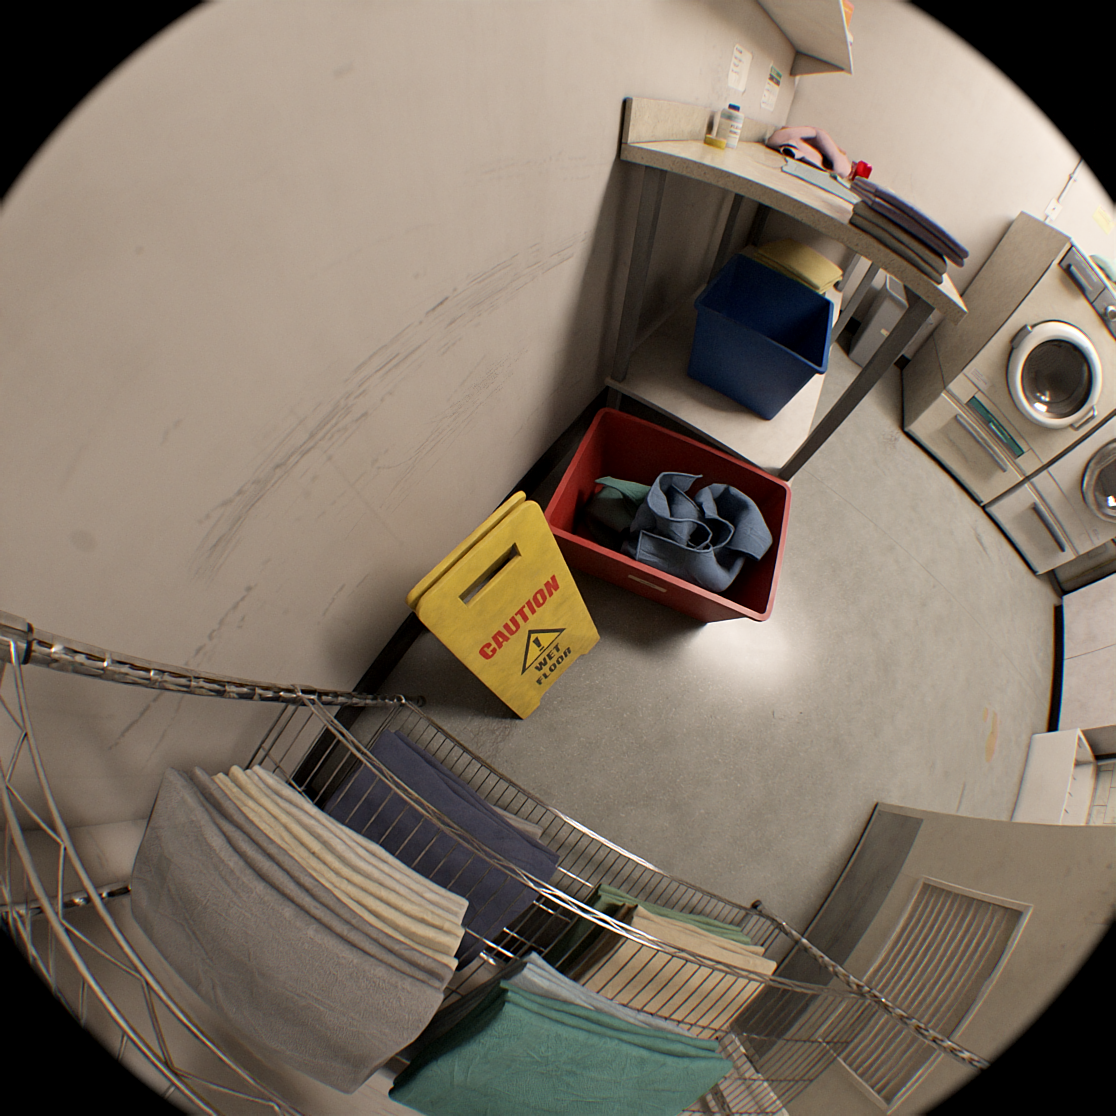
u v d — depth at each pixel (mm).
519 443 927
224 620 399
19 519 101
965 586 1080
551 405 950
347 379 395
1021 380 670
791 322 1067
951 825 490
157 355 177
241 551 383
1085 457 547
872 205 285
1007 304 572
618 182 520
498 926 476
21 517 103
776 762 886
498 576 506
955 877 372
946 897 359
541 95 261
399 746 608
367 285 329
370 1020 137
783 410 1052
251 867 192
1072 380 463
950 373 1000
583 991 276
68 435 129
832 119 683
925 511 1204
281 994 131
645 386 1056
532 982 257
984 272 710
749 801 849
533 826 686
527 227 456
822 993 244
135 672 177
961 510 1223
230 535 356
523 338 659
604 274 733
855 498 1204
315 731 773
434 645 999
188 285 165
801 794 846
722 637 1017
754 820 827
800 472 1232
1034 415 692
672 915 580
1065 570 970
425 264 372
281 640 532
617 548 1066
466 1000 264
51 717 152
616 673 982
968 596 1063
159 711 324
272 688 366
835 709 933
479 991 272
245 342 251
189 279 163
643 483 1116
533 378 788
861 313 1516
